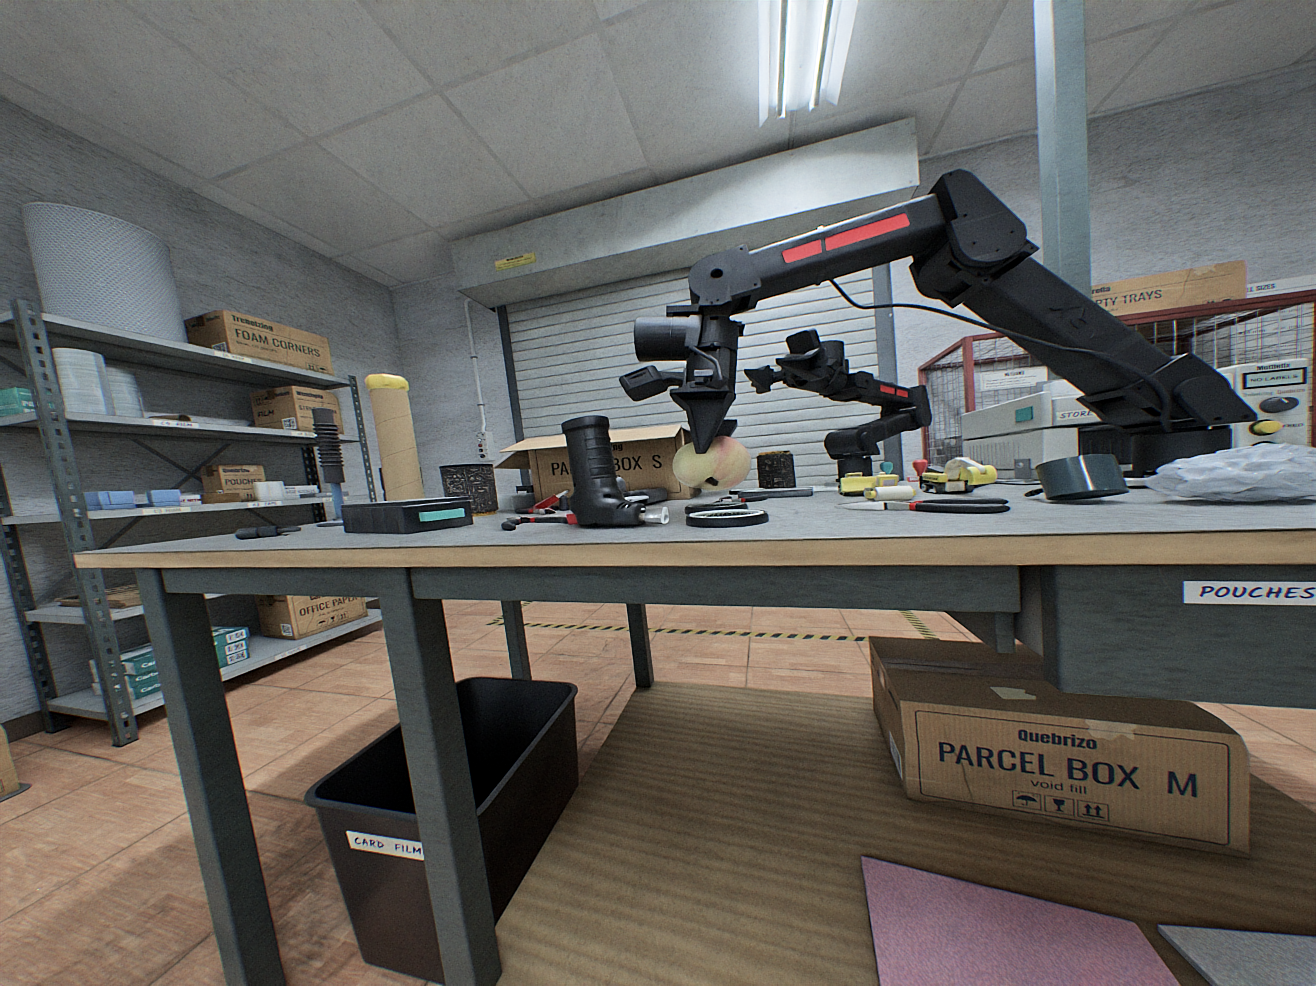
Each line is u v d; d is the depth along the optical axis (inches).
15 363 51.90
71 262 48.95
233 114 57.02
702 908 19.67
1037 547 8.51
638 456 28.76
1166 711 21.99
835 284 18.71
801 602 11.26
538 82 55.31
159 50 48.48
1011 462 24.22
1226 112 62.82
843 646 60.49
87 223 49.78
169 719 19.70
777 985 16.55
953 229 14.99
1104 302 57.58
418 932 21.83
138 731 49.78
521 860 24.02
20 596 50.03
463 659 64.71
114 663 46.70
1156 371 14.83
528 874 21.97
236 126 58.86
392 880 21.63
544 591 13.45
